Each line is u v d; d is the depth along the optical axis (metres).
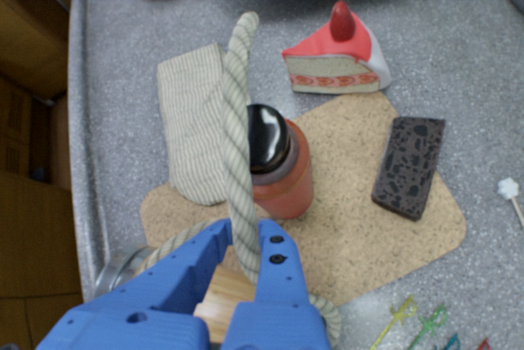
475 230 0.231
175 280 0.079
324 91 0.296
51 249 1.069
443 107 0.269
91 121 0.368
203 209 0.293
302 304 0.055
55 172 1.571
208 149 0.294
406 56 0.295
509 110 0.252
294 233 0.265
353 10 0.328
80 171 0.323
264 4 0.362
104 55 0.406
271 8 0.357
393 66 0.295
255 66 0.335
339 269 0.247
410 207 0.229
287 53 0.253
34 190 1.090
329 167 0.276
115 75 0.386
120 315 0.052
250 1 0.370
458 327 0.212
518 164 0.237
